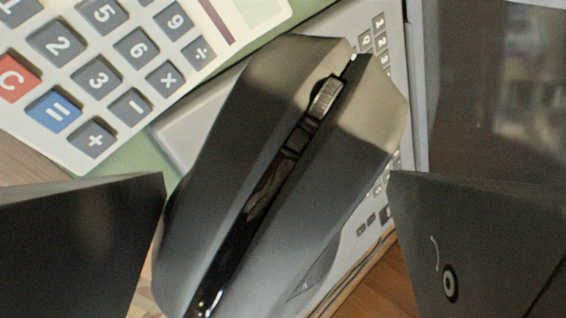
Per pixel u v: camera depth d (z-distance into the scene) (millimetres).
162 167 261
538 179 422
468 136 429
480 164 451
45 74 180
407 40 374
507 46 331
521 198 64
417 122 452
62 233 67
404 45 383
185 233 107
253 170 111
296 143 119
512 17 311
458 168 475
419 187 110
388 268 590
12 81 169
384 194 483
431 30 357
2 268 52
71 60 183
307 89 127
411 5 349
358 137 126
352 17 312
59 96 185
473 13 325
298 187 112
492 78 361
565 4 285
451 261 88
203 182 110
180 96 235
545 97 347
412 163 505
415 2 345
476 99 387
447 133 442
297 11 291
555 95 341
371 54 141
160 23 206
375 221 496
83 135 200
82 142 201
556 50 312
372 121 130
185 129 243
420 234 109
